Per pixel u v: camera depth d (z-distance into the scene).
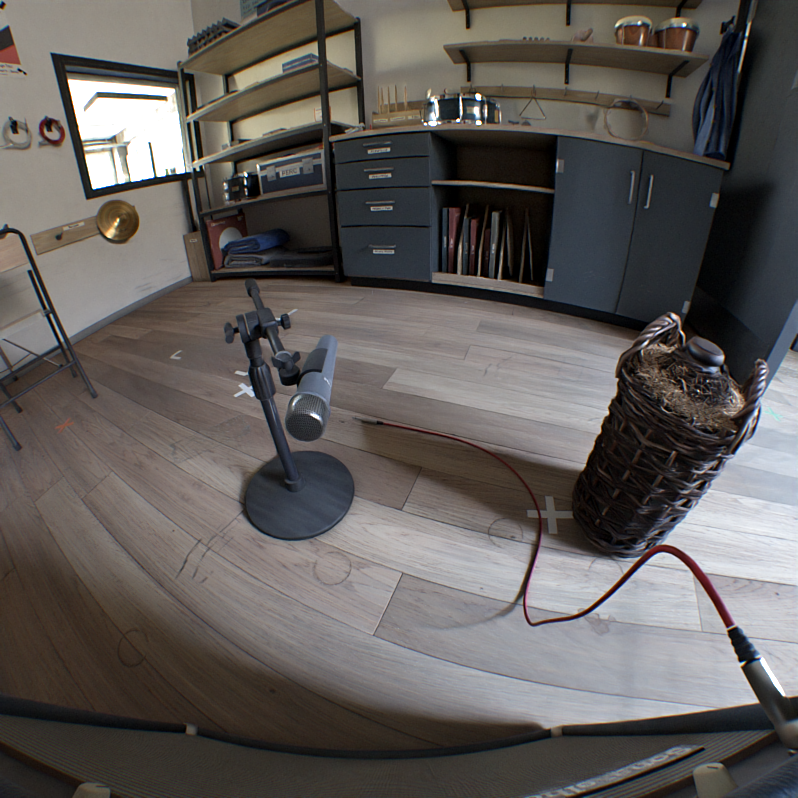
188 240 2.328
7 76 0.736
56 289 1.455
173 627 0.422
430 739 0.304
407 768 0.209
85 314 1.712
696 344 0.345
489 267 1.559
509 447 0.791
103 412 0.970
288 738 0.301
